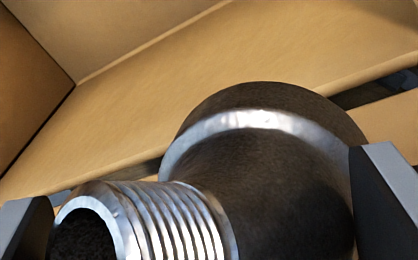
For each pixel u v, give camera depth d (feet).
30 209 0.355
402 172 0.324
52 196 3.387
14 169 1.180
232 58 0.829
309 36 0.714
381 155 0.348
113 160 0.843
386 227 0.306
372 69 0.567
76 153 0.983
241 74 0.766
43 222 0.364
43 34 1.291
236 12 0.972
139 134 0.851
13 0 1.261
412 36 0.558
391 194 0.303
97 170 0.861
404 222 0.277
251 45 0.818
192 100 0.812
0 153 1.201
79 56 1.289
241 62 0.796
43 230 0.362
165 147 0.763
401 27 0.584
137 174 1.500
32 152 1.182
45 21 1.262
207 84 0.819
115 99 1.063
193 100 0.810
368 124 0.570
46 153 1.107
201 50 0.946
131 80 1.085
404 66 0.548
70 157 0.989
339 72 0.601
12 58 1.264
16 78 1.260
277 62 0.720
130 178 1.523
